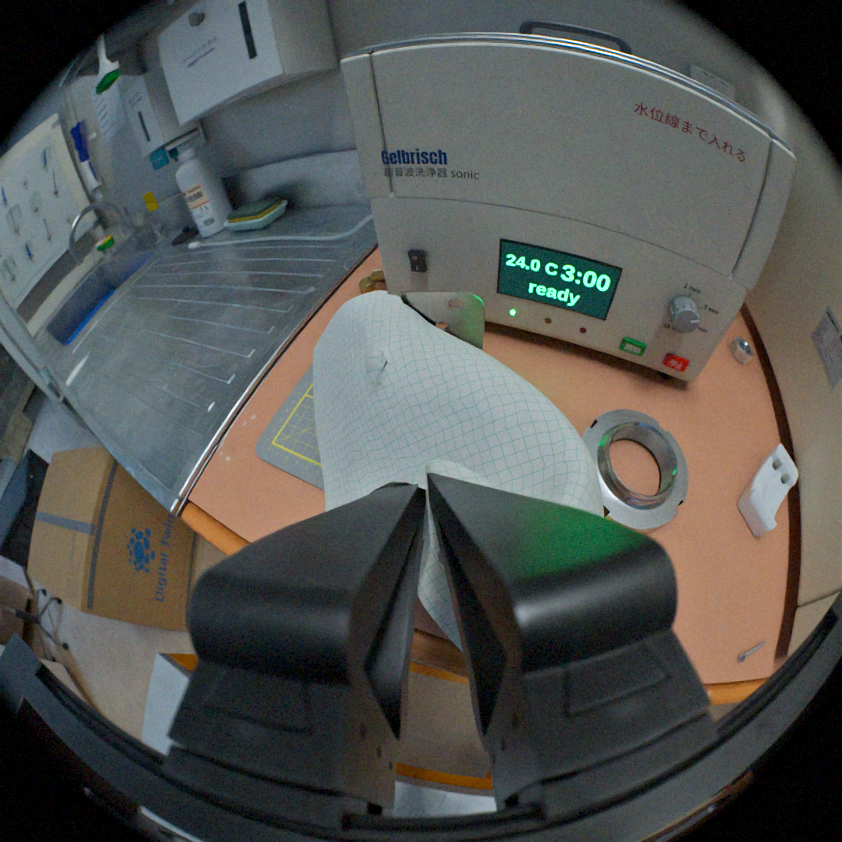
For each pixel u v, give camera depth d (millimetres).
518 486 123
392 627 61
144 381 332
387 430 166
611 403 244
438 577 107
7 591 598
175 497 230
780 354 201
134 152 478
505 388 134
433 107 143
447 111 143
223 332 354
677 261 157
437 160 176
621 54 69
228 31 150
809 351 146
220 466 250
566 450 113
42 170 328
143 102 256
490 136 149
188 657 219
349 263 380
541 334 291
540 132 134
